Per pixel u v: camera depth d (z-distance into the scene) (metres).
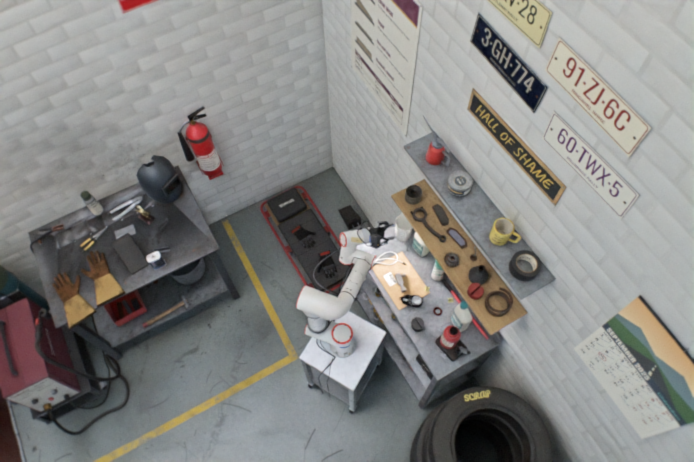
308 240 3.997
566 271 2.035
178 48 2.814
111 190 3.390
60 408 3.449
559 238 1.982
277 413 3.528
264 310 3.875
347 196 4.329
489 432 3.420
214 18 2.781
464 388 3.572
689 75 1.203
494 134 2.042
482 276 2.499
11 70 2.429
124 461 3.405
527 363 2.732
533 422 2.667
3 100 2.526
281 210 4.117
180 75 2.957
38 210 3.203
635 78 1.351
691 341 1.580
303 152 4.105
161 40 2.724
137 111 3.004
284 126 3.746
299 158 4.138
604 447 2.374
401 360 3.573
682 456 1.859
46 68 2.517
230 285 3.702
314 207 4.184
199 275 3.739
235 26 2.886
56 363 2.773
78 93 2.718
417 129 2.656
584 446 2.555
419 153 2.431
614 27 1.337
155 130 3.182
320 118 3.880
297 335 3.778
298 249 3.978
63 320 2.985
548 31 1.558
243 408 3.549
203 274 3.802
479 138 2.169
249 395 3.588
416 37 2.252
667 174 1.396
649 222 1.534
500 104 1.936
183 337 3.795
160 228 3.251
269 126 3.666
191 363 3.704
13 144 2.750
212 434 3.475
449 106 2.272
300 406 3.545
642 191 1.504
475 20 1.847
